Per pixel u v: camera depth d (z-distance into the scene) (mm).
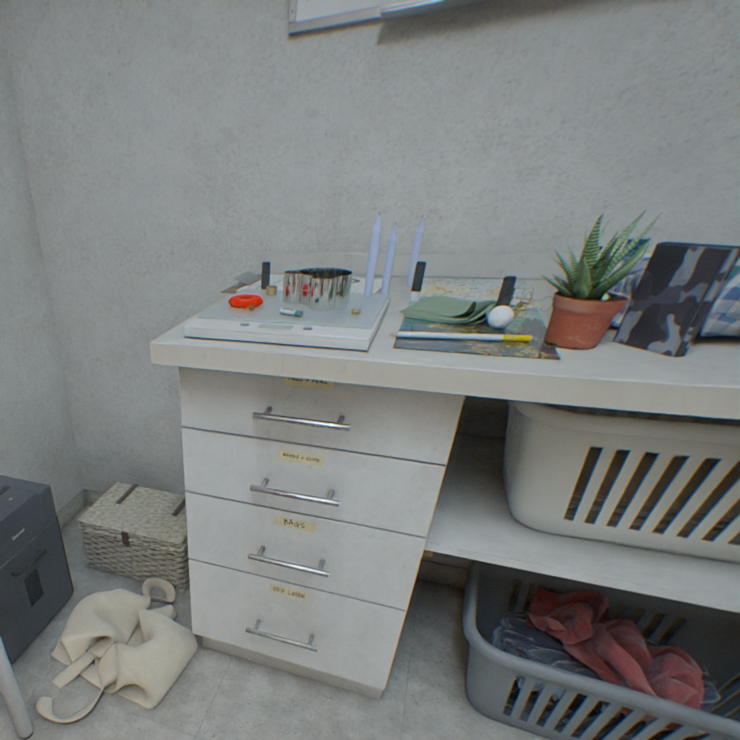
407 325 872
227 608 1259
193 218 1375
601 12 927
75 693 1372
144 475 1934
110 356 1715
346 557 1037
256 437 982
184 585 1679
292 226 1289
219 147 1262
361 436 889
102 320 1655
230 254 1386
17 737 1271
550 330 746
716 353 688
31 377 1685
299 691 1343
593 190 1041
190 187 1337
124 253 1505
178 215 1386
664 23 908
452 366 702
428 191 1143
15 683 1165
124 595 1533
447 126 1076
